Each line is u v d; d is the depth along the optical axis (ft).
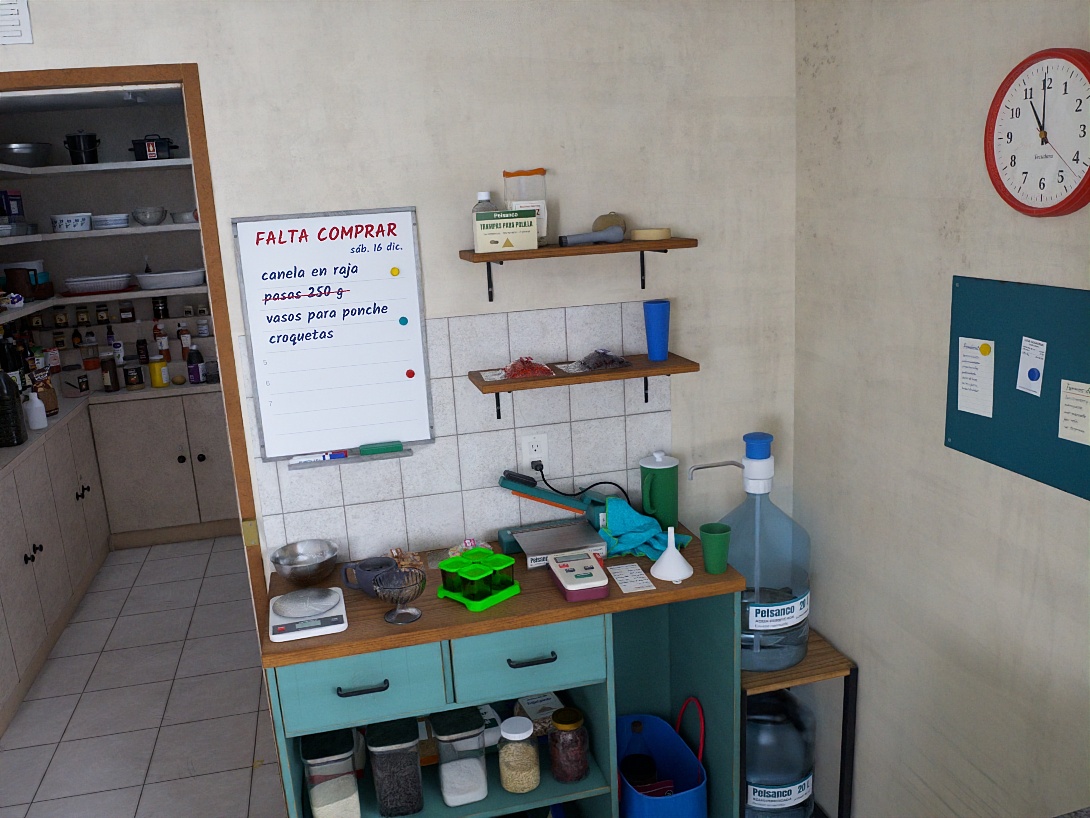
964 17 5.463
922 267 6.168
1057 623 5.275
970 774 6.206
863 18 6.468
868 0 6.382
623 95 7.169
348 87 6.660
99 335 16.423
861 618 7.417
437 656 6.279
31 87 6.148
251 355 6.866
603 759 7.042
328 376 7.054
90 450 15.407
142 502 16.092
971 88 5.487
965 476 5.968
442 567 6.601
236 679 11.444
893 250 6.466
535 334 7.414
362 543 7.447
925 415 6.319
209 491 16.342
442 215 7.035
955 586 6.185
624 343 7.619
